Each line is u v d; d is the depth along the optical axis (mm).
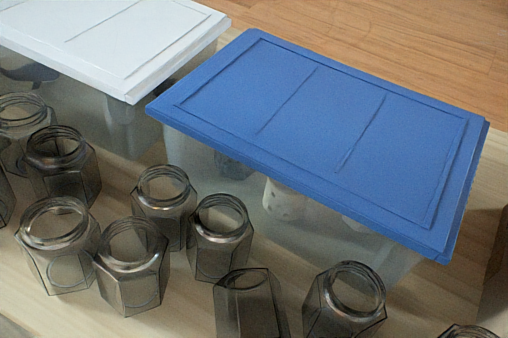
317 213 617
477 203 673
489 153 761
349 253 576
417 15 1612
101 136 666
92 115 696
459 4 1711
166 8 667
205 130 488
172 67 573
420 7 1660
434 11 1649
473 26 1595
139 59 566
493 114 1232
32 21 588
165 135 687
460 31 1559
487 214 660
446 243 426
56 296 487
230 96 538
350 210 439
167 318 484
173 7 672
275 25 1437
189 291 509
